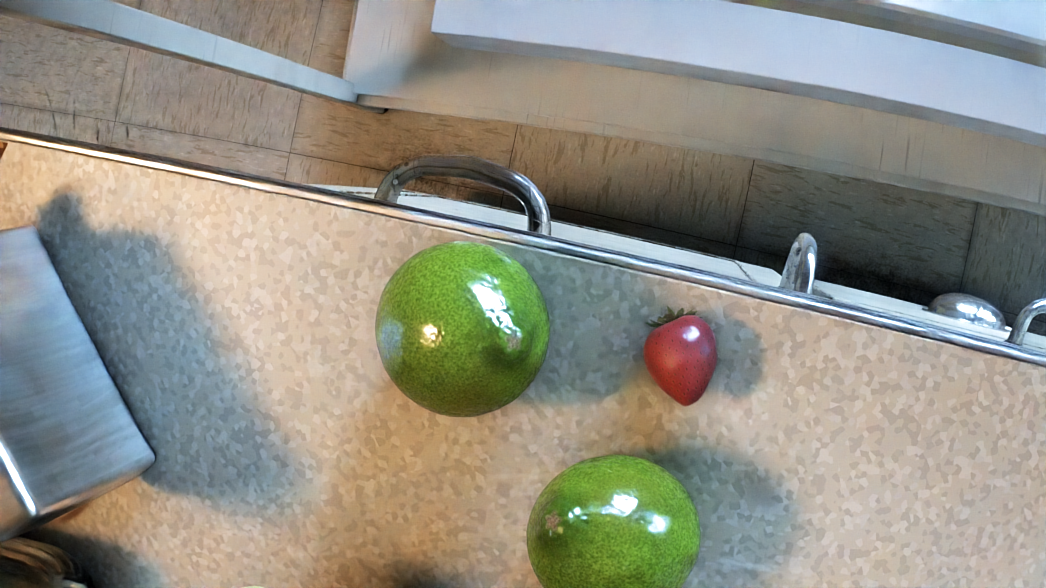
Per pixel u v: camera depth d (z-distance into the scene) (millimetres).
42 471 285
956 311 897
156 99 1320
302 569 350
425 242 330
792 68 934
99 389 339
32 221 357
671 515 279
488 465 334
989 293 1155
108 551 366
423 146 1261
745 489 320
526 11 973
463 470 335
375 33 1105
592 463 291
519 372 281
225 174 342
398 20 1099
